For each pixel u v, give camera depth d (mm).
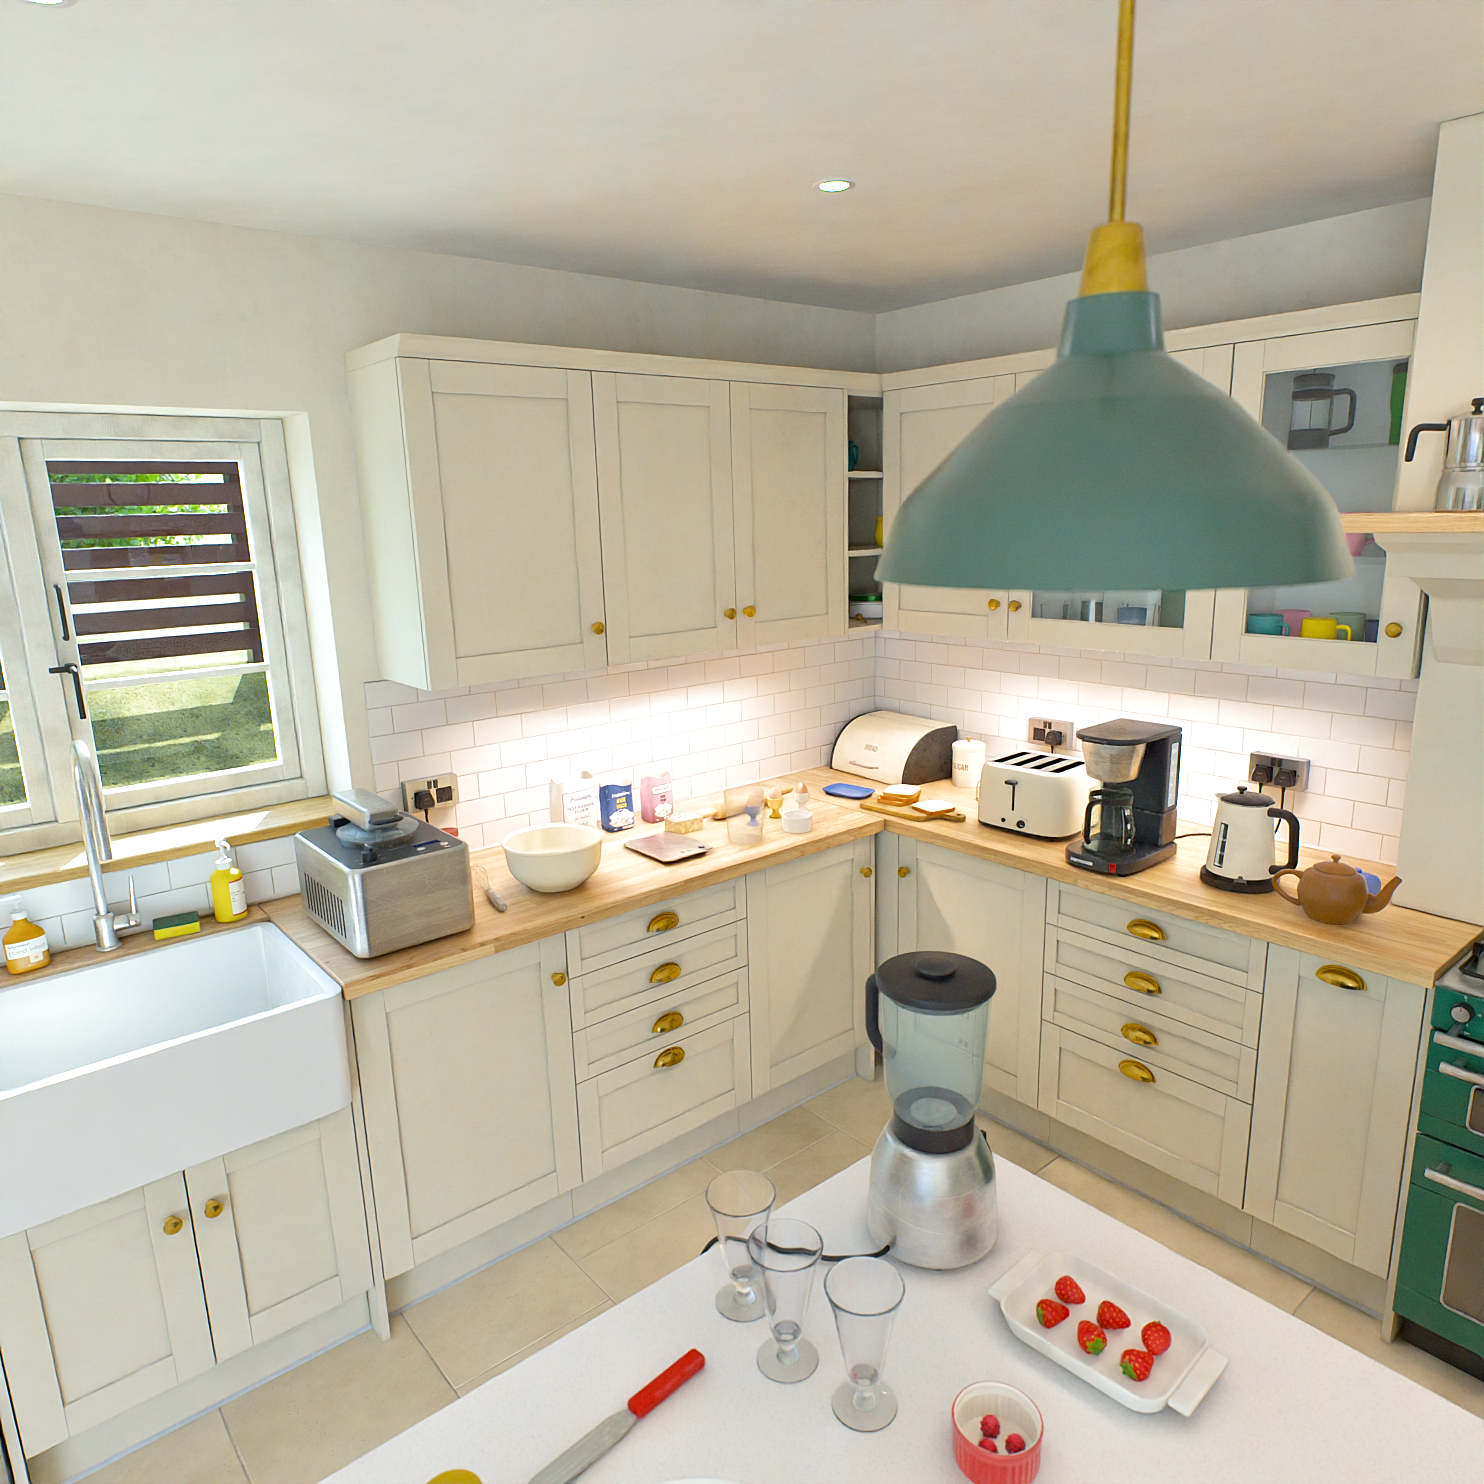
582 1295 2507
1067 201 2330
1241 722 2896
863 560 3769
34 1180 1817
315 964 2262
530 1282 2554
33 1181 1816
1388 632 2259
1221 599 2558
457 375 2389
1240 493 561
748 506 3002
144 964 2333
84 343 2196
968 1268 1300
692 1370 1143
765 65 1570
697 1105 2915
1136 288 637
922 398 3154
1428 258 1935
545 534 2606
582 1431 1084
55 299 2153
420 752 2813
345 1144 2243
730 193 2204
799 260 2822
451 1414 1109
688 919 2784
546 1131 2592
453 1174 2438
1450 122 1876
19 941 2218
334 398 2537
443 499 2422
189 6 1344
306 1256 2234
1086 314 640
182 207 2200
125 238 2214
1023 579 575
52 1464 2023
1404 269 2432
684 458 2841
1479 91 1749
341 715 2683
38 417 2323
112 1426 2085
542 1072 2556
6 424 2288
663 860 2796
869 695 3936
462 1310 2470
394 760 2770
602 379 2632
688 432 2836
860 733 3710
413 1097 2339
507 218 2346
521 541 2567
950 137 1901
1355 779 2692
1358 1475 1013
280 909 2559
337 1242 2267
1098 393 607
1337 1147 2322
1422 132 1942
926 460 3191
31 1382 1917
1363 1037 2239
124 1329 2016
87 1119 1855
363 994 2173
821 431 3149
